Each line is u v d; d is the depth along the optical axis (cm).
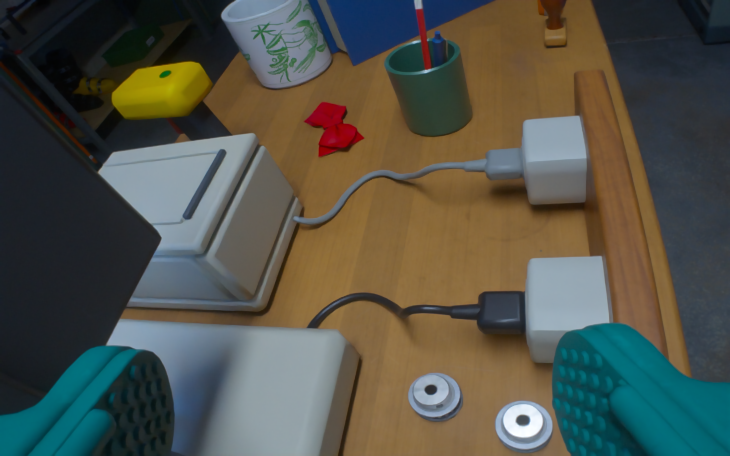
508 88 58.8
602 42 60.6
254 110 71.3
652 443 5.5
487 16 72.8
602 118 37.0
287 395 33.2
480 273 42.1
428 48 53.2
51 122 224.7
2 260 17.7
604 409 7.2
